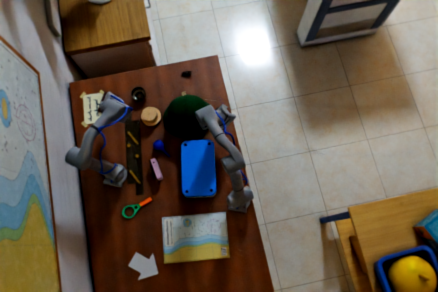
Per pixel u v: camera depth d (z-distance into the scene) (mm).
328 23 2680
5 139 1139
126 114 1471
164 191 1768
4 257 1004
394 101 2848
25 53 1478
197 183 1700
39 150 1365
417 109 2833
